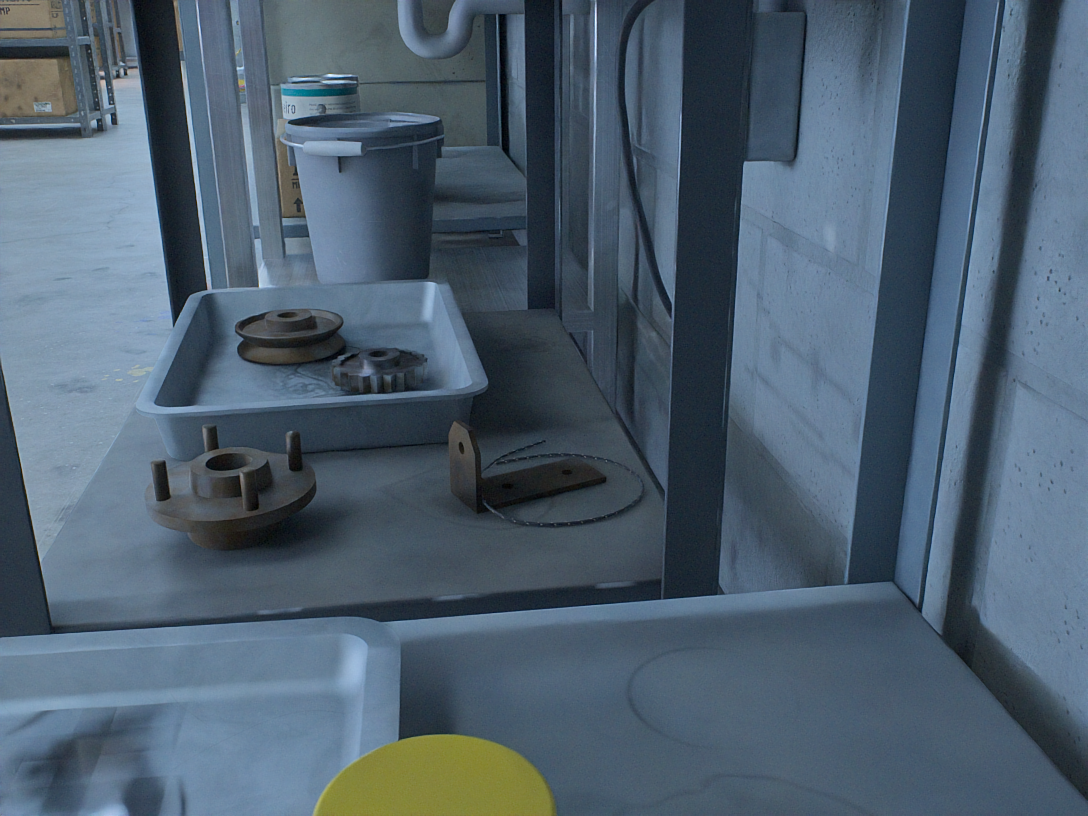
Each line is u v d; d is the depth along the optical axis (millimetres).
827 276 832
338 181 1517
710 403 696
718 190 648
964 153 560
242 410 909
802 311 887
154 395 941
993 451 614
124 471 924
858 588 658
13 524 659
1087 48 513
